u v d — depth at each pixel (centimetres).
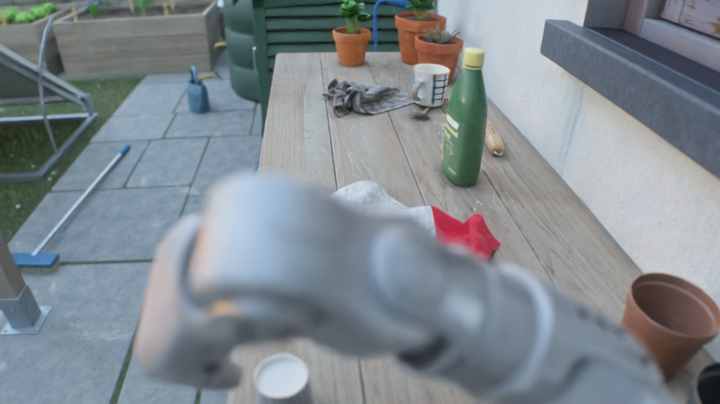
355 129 103.1
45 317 166.2
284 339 16.9
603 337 21.6
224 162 270.7
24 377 144.3
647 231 63.8
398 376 50.2
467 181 82.7
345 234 17.1
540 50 84.2
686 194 55.9
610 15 77.3
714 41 60.8
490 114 112.7
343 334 18.0
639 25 74.1
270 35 186.0
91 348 156.2
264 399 41.2
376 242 18.0
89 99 311.5
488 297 19.1
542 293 21.2
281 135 99.9
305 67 140.2
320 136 99.8
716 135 45.8
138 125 313.9
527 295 20.9
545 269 65.6
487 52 122.1
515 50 105.3
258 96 344.4
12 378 143.7
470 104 75.8
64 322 165.4
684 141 50.5
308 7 181.8
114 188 245.4
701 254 54.0
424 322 17.7
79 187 245.3
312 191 16.4
